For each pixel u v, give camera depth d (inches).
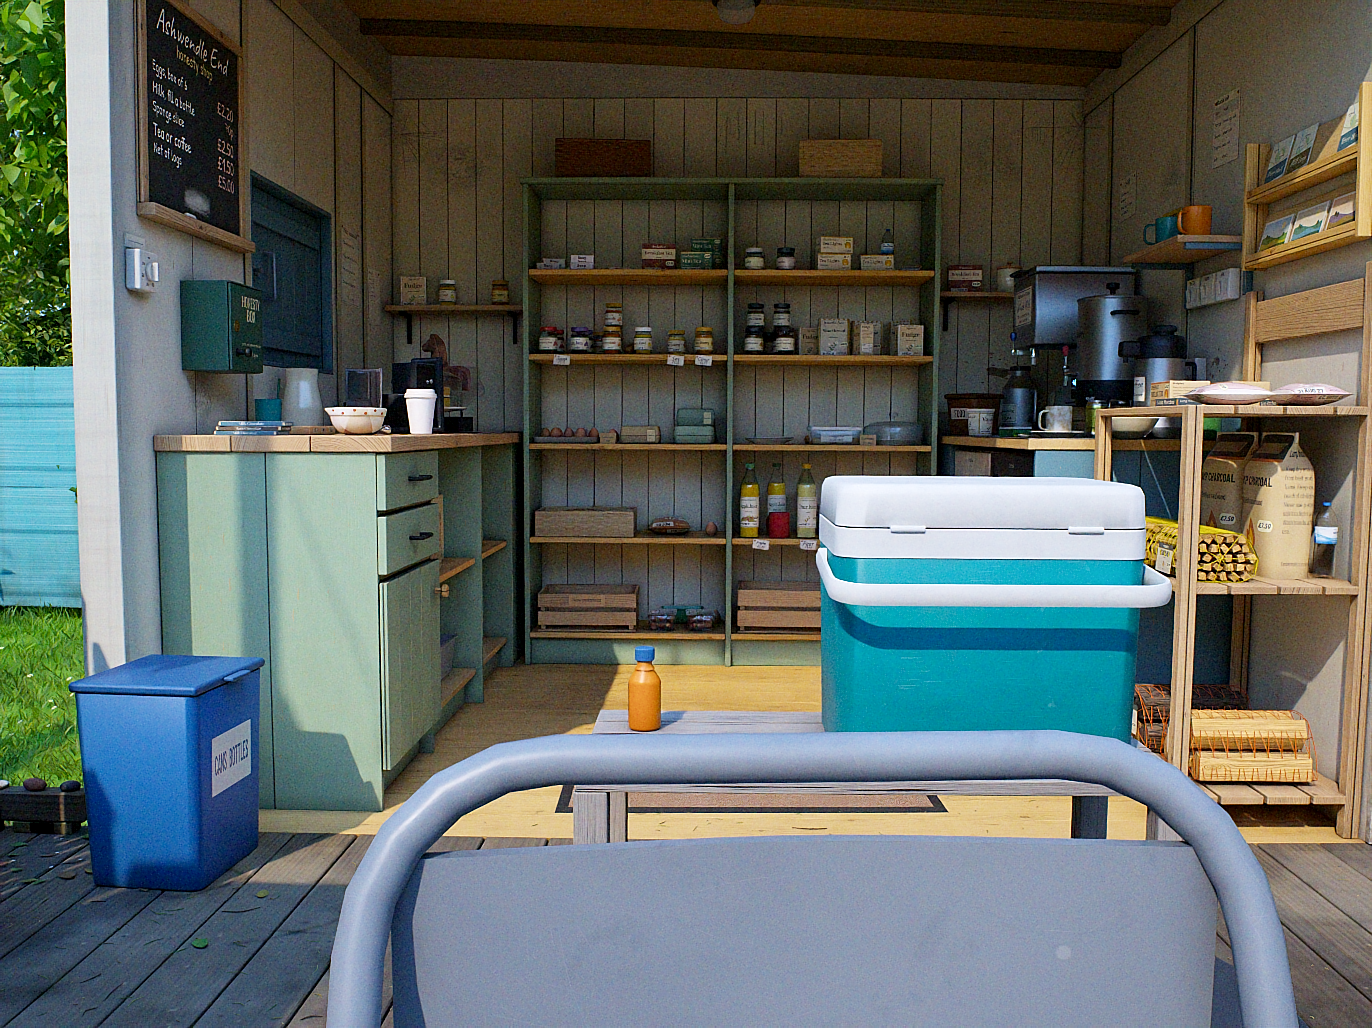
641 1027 19.73
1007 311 181.62
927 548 52.34
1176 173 143.02
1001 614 52.62
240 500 105.47
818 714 63.77
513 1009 19.31
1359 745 100.00
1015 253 180.86
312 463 105.05
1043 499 52.14
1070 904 19.72
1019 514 52.18
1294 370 113.40
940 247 168.82
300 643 106.45
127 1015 69.33
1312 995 72.48
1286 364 115.04
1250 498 107.62
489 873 19.05
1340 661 104.49
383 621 106.19
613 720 62.35
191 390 112.72
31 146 273.92
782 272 169.75
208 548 105.90
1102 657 52.73
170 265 107.93
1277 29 116.40
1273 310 115.86
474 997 19.18
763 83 179.93
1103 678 52.83
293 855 96.27
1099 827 63.00
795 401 183.31
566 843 99.88
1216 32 131.00
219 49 116.67
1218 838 19.14
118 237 98.24
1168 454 123.94
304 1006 70.96
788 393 183.23
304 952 78.36
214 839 90.08
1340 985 73.76
